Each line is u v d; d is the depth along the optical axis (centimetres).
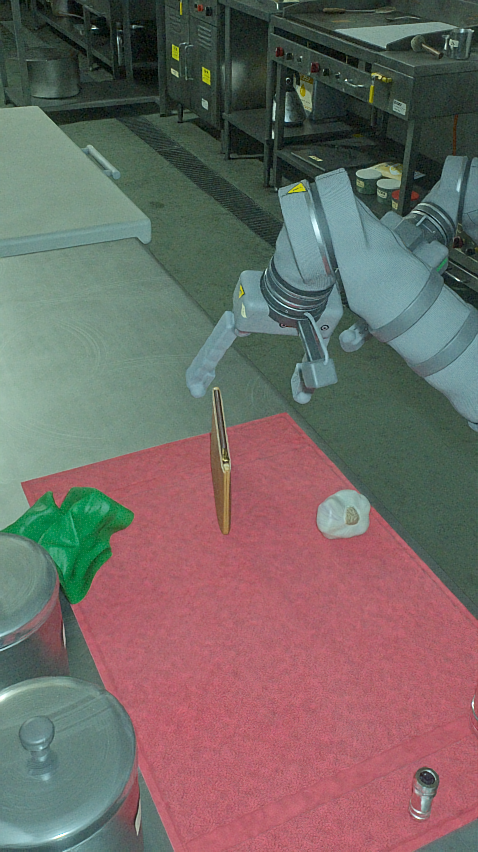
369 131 462.7
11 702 61.3
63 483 106.8
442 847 69.5
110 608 89.6
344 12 404.2
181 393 125.5
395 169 398.0
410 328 71.7
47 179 202.6
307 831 69.9
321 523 96.1
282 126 429.0
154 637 86.4
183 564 95.2
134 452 112.4
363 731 77.8
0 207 186.8
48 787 55.8
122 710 61.1
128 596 91.1
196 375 88.8
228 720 78.5
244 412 121.6
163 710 79.2
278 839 69.3
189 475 108.6
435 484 245.8
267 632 87.2
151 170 474.6
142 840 65.6
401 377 295.0
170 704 79.8
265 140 439.3
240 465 110.5
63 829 53.8
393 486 244.7
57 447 113.8
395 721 78.7
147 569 94.5
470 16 370.6
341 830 70.0
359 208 69.8
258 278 79.1
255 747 76.2
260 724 78.2
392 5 418.0
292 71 453.4
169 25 516.6
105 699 61.7
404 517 233.5
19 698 61.6
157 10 528.3
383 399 283.1
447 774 74.4
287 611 89.6
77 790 55.7
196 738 76.8
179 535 99.2
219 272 364.3
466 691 81.7
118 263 163.5
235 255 379.6
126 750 58.4
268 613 89.4
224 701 80.2
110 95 564.3
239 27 463.3
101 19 740.9
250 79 481.6
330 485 107.4
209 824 70.2
